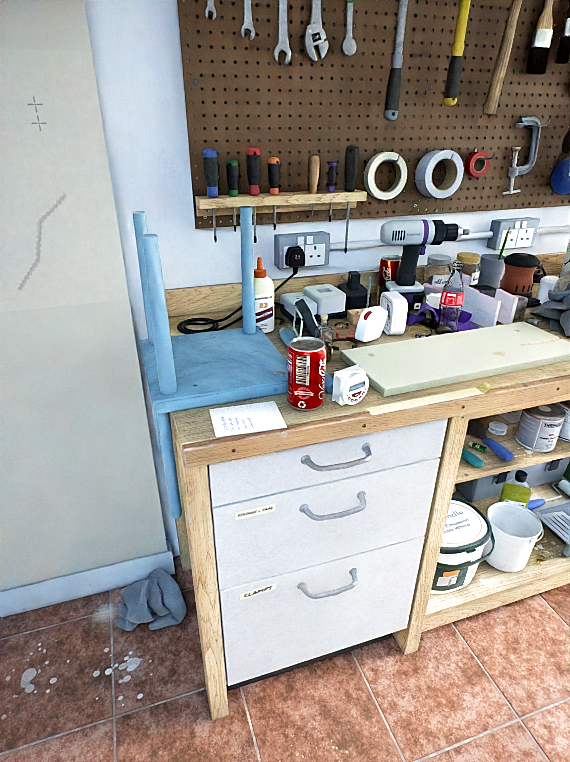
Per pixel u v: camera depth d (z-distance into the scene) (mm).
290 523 999
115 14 981
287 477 938
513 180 1387
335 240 1351
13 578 1459
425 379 938
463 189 1374
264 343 1062
